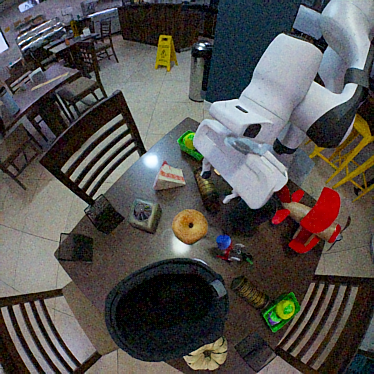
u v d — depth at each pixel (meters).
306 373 0.246
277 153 0.608
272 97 0.181
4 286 0.839
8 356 0.155
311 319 0.437
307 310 0.493
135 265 0.433
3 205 1.182
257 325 0.368
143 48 2.813
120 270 0.423
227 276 0.432
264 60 0.166
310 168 0.699
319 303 0.463
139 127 1.649
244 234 0.485
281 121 0.200
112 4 3.853
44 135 1.481
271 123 0.198
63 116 1.756
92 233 0.461
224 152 0.291
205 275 0.166
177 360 0.319
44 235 1.118
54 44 1.739
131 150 0.780
